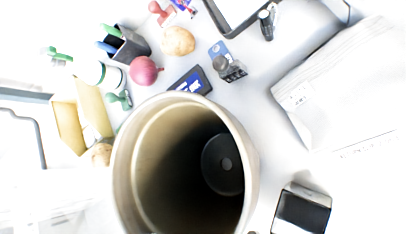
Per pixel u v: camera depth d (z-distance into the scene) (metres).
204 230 0.379
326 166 0.413
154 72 0.587
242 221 0.262
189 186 0.484
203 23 0.575
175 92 0.326
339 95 0.390
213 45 0.551
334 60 0.396
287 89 0.422
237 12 0.524
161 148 0.447
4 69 0.649
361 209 0.381
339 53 0.390
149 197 0.413
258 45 0.498
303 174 0.431
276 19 0.478
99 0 0.587
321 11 0.442
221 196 0.491
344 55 0.385
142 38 0.654
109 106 0.722
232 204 0.443
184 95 0.319
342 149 0.402
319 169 0.418
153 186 0.429
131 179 0.405
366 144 0.385
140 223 0.373
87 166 0.749
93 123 0.661
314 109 0.399
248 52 0.508
